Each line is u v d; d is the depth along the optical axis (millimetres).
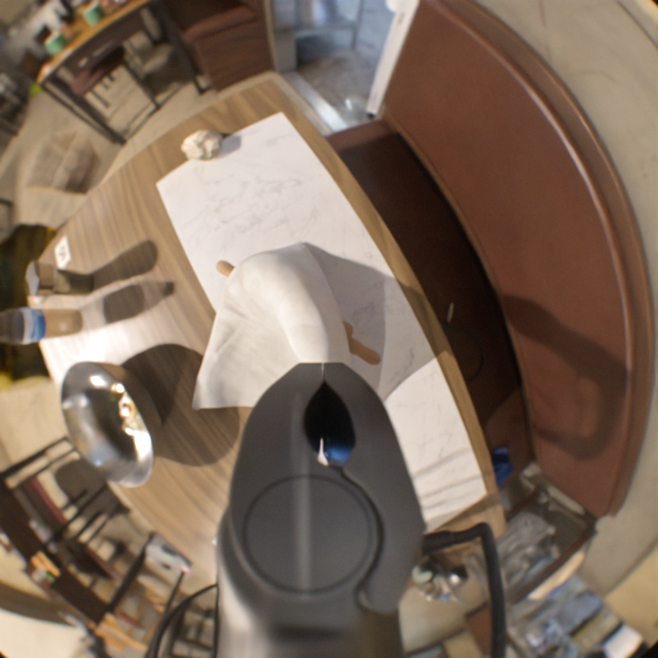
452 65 236
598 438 295
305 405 98
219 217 286
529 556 591
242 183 285
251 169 284
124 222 276
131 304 285
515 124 231
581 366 329
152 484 301
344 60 941
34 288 163
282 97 279
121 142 850
